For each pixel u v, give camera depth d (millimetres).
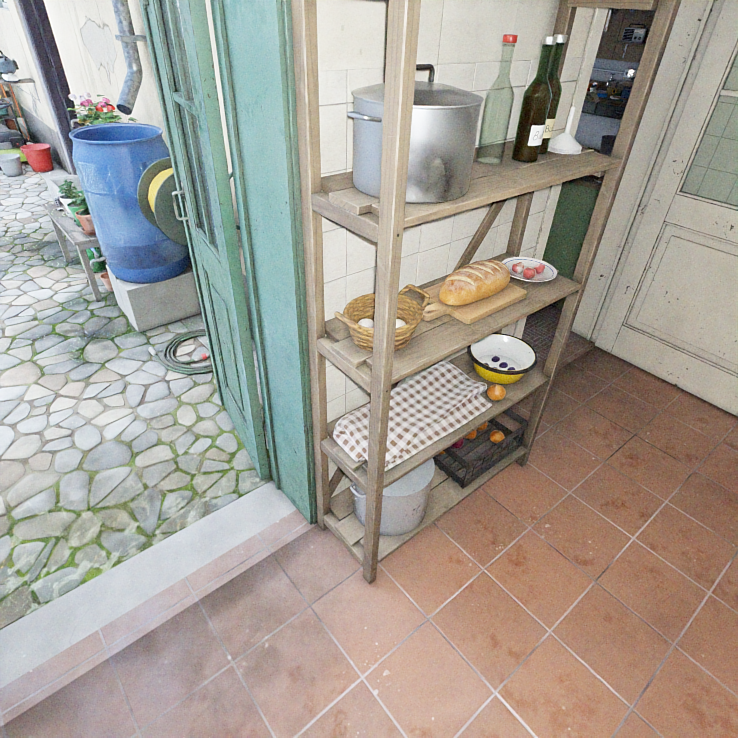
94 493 2108
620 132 1461
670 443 2485
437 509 1964
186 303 3203
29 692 1510
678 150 2412
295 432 1768
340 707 1510
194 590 1785
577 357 3062
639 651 1675
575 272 1740
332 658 1620
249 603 1755
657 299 2756
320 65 1100
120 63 3078
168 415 2511
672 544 2016
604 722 1505
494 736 1465
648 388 2839
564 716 1513
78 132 2678
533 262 1839
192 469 2231
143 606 1732
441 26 1253
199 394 2647
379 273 1083
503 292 1622
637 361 2977
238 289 1619
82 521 1996
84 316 3225
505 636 1698
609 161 1452
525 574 1885
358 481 1569
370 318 1468
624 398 2758
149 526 1989
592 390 2804
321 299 1368
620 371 2961
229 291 1656
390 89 864
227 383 2338
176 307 3172
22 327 3092
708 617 1778
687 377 2783
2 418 2451
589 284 3082
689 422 2618
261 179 1284
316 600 1773
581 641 1694
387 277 1067
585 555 1960
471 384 1854
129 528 1977
